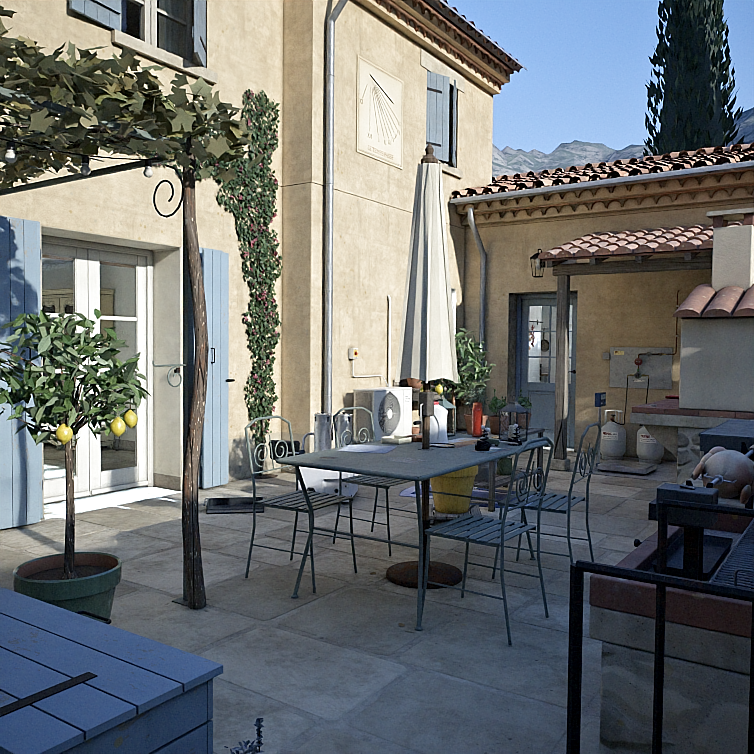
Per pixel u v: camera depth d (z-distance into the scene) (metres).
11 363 2.804
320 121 7.500
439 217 4.064
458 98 9.945
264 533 5.177
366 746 2.413
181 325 6.584
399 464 3.626
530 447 4.346
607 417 9.189
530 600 3.846
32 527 5.269
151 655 1.868
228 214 7.017
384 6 8.196
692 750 1.587
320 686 2.838
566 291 7.902
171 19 6.669
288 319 7.642
